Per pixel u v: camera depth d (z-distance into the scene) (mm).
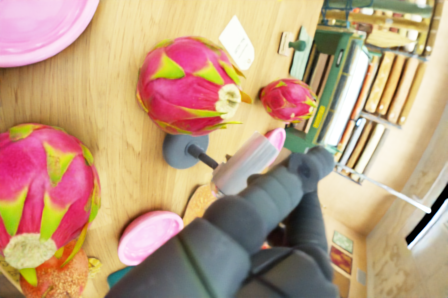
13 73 80
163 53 99
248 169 171
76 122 132
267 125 433
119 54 135
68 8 84
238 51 243
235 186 173
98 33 114
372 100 2873
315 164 63
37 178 59
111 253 225
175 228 294
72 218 73
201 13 173
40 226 54
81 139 141
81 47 110
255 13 231
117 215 209
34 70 91
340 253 2650
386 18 1166
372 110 2913
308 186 57
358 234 3299
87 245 186
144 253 264
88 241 186
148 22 139
